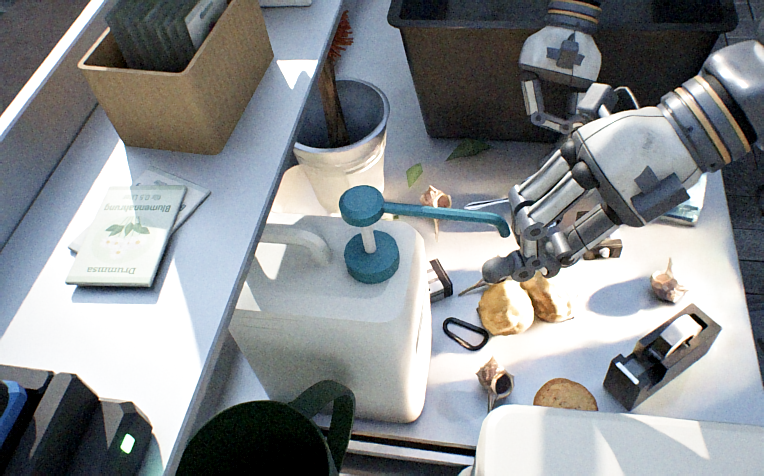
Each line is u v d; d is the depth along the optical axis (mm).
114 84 424
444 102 948
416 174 962
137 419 314
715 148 398
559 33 729
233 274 391
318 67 515
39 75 454
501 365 738
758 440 435
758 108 380
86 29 490
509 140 1002
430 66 891
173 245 410
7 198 425
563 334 786
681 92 409
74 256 412
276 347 624
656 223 876
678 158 401
